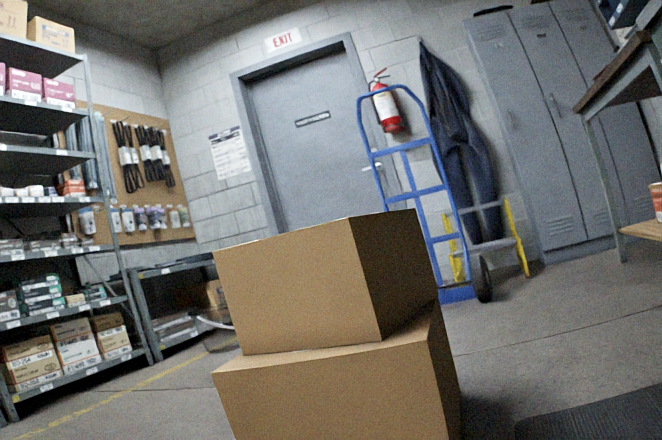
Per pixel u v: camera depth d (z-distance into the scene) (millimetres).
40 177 2551
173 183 3862
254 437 763
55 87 2321
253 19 3749
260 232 3816
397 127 3249
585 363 1037
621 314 1313
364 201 3700
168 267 3025
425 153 3374
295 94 3833
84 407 1701
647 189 2473
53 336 1952
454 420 811
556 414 811
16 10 2029
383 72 3434
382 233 858
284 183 3902
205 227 3977
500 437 811
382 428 705
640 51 1123
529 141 2716
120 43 3580
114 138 3273
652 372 823
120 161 3249
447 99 3213
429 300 991
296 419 742
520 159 2742
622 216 2542
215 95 3892
